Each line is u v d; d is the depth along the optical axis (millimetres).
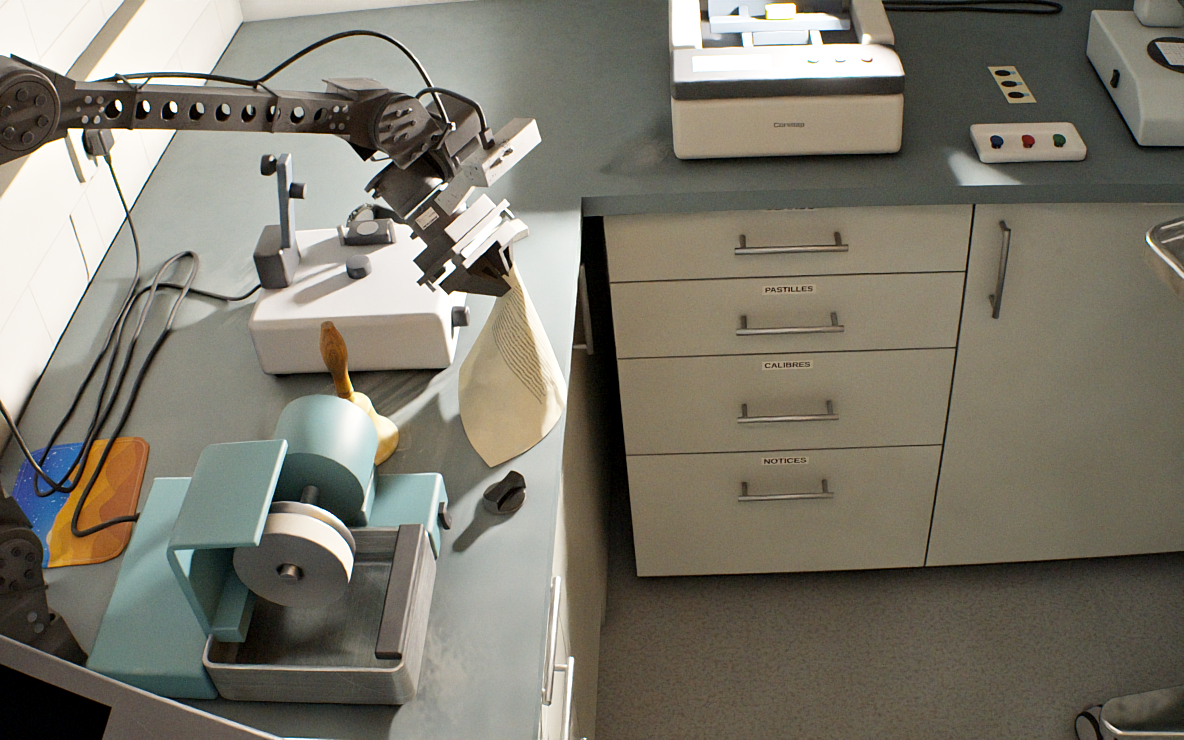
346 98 1130
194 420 1349
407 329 1326
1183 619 2088
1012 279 1715
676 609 2226
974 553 2106
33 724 593
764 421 1864
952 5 1971
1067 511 2029
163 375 1412
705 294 1757
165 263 1567
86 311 1522
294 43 2046
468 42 1981
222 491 1005
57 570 1194
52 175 1389
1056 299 1734
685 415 1913
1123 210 1626
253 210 1659
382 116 1138
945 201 1590
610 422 2491
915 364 1827
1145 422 1887
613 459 2520
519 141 1151
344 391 1243
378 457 1273
